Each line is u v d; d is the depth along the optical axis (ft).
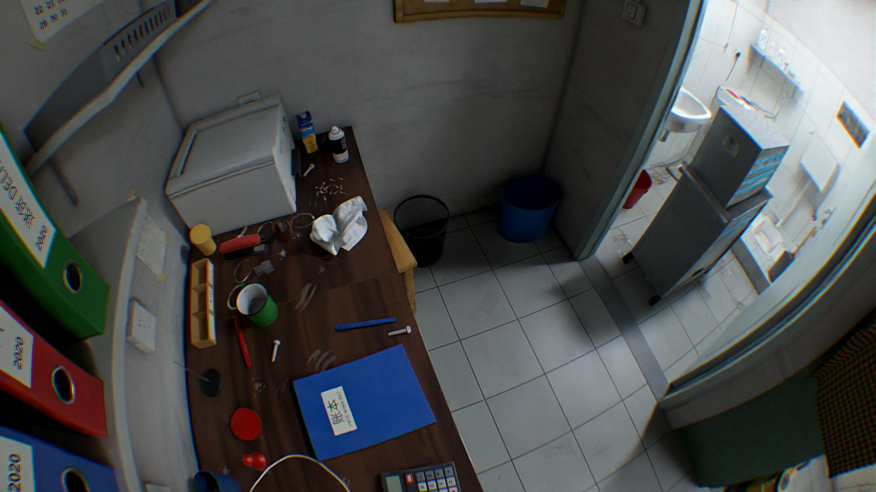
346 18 3.006
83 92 0.641
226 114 3.032
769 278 5.011
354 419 2.052
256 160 2.558
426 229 6.240
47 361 0.298
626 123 3.809
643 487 3.414
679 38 2.450
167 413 1.683
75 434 0.383
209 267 2.675
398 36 3.398
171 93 2.696
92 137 1.325
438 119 4.572
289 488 1.735
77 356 0.566
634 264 5.848
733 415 2.742
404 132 4.552
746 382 2.484
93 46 1.039
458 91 4.300
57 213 0.924
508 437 4.113
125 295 0.784
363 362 2.305
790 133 4.883
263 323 2.417
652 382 4.453
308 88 3.511
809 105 3.697
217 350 2.309
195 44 2.437
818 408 1.054
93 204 1.375
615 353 4.816
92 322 0.595
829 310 1.273
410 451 1.981
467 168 5.551
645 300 5.381
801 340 1.669
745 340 2.871
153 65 2.253
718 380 2.967
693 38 2.417
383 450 1.976
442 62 3.867
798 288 2.080
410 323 2.555
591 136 4.579
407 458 1.950
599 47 3.710
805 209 4.962
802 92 3.790
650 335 4.969
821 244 2.099
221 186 2.599
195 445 1.845
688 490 3.171
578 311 5.283
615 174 4.320
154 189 2.372
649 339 4.926
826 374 1.117
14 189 0.224
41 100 0.567
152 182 2.342
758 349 2.327
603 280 5.623
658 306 5.299
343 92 3.736
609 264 5.844
